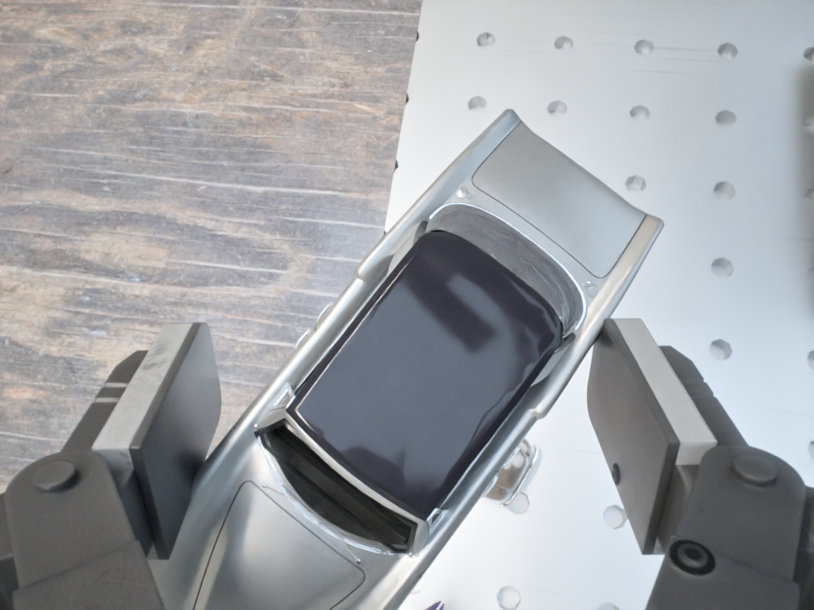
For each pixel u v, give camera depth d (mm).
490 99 454
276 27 490
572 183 129
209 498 116
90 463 89
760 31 444
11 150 486
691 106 435
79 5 517
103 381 428
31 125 490
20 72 505
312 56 479
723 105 433
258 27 491
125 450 93
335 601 114
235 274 438
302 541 113
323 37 482
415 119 456
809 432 372
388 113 459
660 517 100
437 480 108
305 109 467
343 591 114
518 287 117
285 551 113
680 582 66
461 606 368
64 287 450
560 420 389
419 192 440
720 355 401
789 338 387
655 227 128
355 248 433
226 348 424
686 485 91
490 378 111
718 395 383
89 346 436
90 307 444
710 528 78
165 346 115
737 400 381
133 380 107
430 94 460
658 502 98
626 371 110
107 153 476
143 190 464
